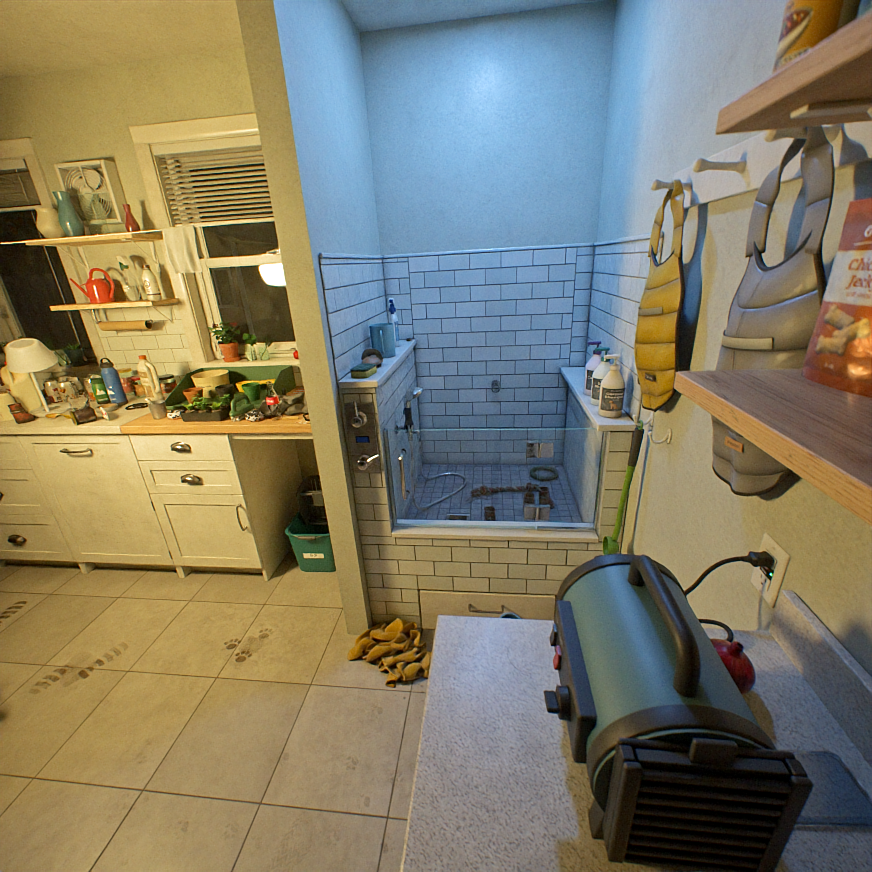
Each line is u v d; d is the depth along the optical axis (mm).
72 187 2146
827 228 631
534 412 2332
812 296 587
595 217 1956
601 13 1686
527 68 1778
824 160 560
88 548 2311
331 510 1663
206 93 1946
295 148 1200
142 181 2123
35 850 1241
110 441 2014
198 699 1657
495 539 1676
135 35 1727
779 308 626
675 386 573
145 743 1510
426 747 591
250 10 1092
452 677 689
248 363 2410
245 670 1766
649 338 1123
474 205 1994
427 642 1848
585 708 476
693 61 1042
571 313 2117
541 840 490
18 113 2069
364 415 1530
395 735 1490
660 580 504
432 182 1978
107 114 2026
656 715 418
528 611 1801
